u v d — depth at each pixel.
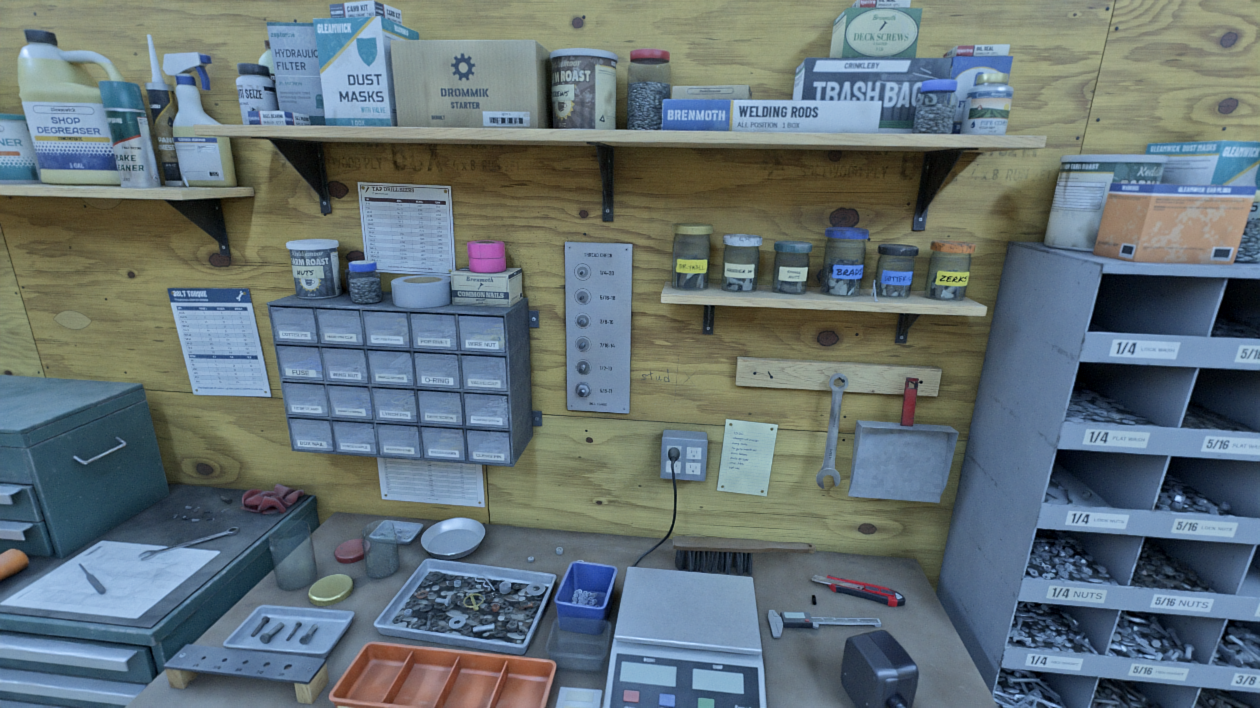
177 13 1.260
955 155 1.059
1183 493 1.142
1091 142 1.145
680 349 1.358
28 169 1.261
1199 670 1.114
